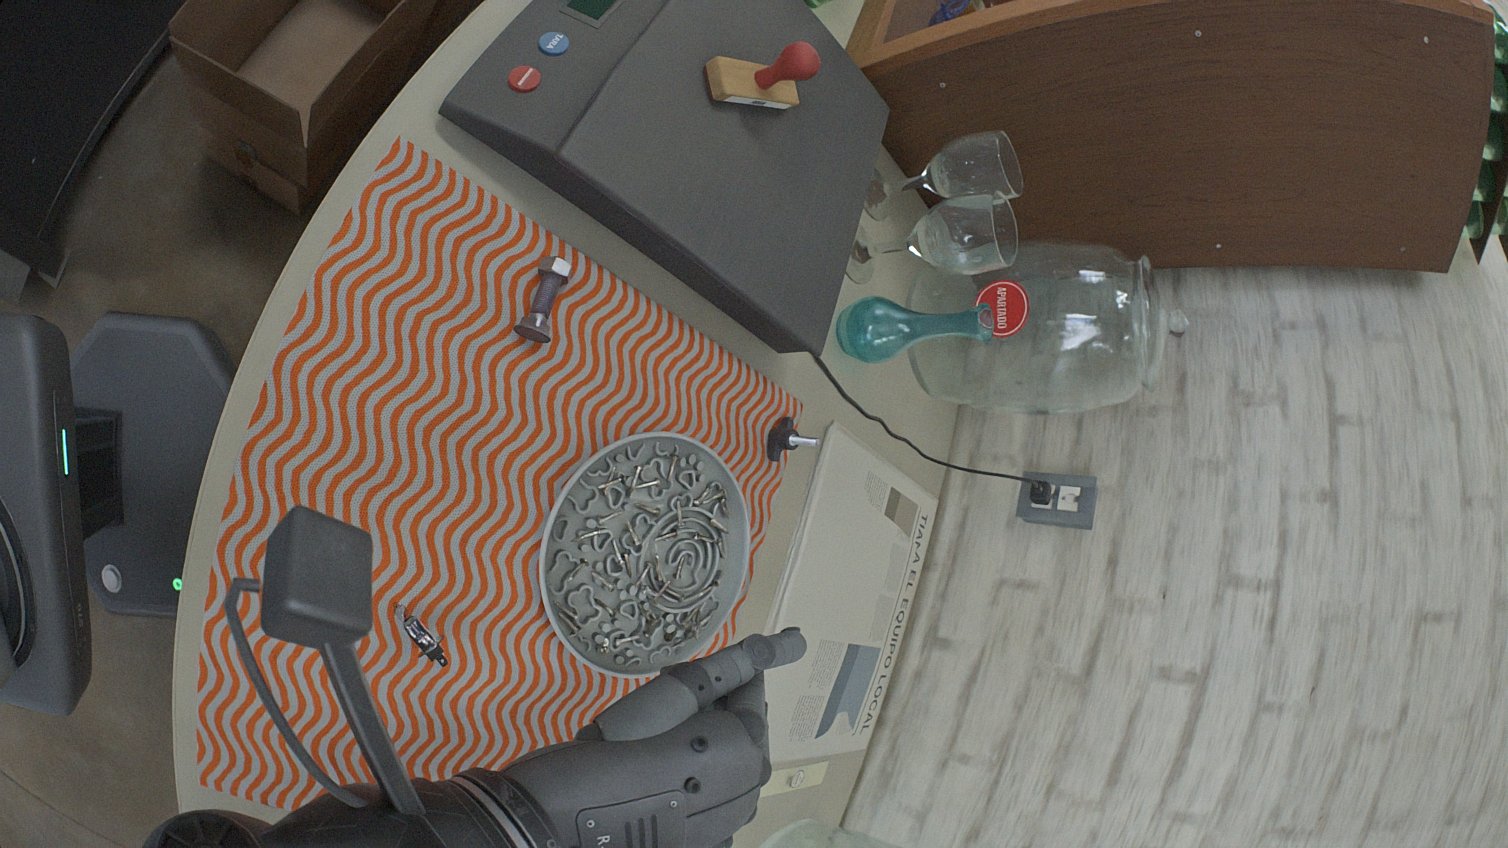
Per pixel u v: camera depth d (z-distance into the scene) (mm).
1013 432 811
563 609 350
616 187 314
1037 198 640
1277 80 290
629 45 323
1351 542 384
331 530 89
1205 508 561
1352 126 259
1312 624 393
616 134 310
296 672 222
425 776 277
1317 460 455
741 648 216
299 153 560
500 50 274
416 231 279
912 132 615
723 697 246
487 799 117
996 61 465
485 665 320
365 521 265
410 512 287
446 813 102
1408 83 154
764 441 512
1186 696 484
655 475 417
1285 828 296
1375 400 402
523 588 344
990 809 588
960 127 578
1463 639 186
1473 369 252
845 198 487
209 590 185
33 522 89
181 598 169
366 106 771
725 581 470
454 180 293
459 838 97
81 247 372
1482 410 232
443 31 930
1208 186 472
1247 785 367
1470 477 240
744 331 490
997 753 624
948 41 464
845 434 589
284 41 553
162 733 487
